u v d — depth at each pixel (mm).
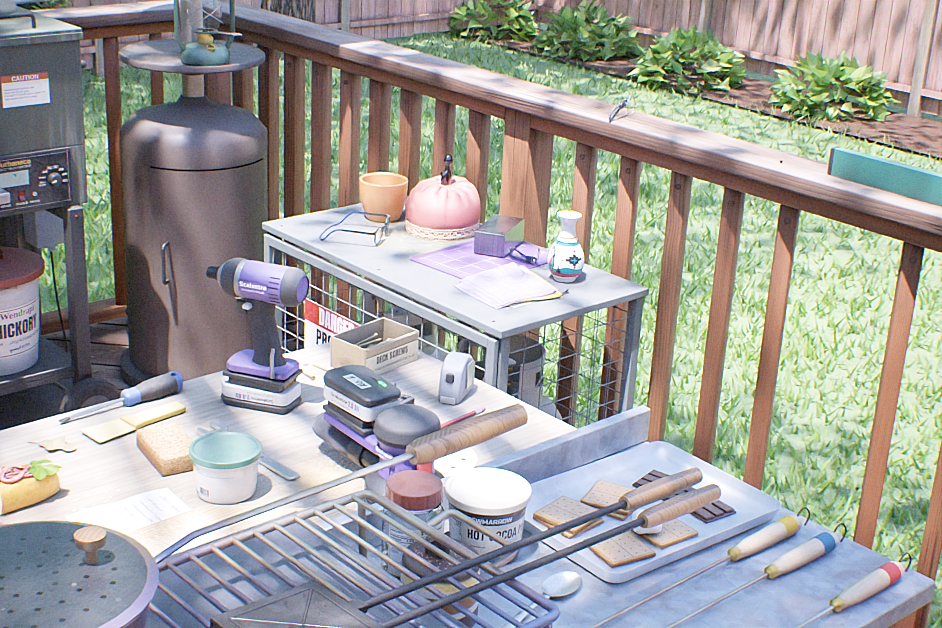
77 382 3791
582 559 1647
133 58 3849
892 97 10998
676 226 3169
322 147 4133
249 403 2241
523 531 1733
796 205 2894
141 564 1178
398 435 1904
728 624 1565
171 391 2273
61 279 6709
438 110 3684
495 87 3475
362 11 12325
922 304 6950
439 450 1366
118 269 4484
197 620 1364
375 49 3849
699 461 1889
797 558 1672
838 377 5979
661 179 8881
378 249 3323
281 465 2063
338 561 1476
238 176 3925
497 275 3141
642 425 1963
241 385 2243
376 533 1432
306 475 2051
